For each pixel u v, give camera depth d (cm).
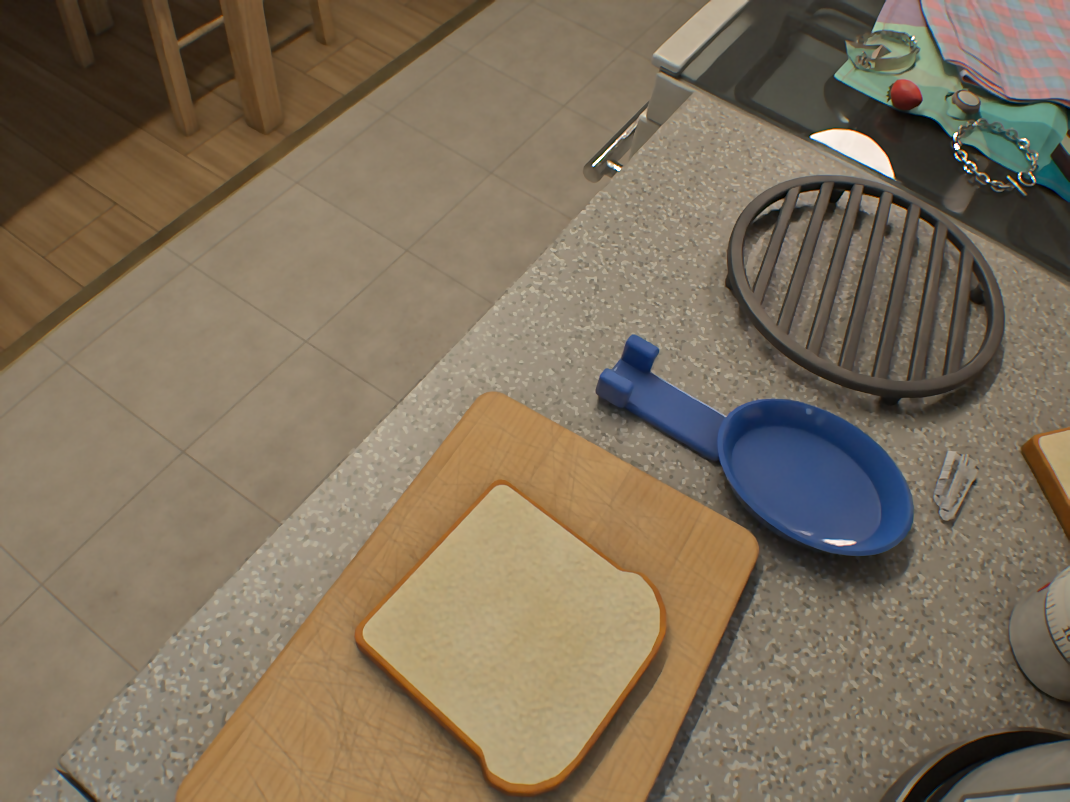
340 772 33.9
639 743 35.7
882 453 44.3
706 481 44.7
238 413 147.1
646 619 37.2
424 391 46.0
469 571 37.6
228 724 34.5
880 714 38.9
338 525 41.3
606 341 49.1
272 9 210.1
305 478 141.6
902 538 41.7
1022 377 50.8
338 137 187.1
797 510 43.7
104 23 199.0
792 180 55.6
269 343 155.7
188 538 134.0
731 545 41.0
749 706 38.5
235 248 167.1
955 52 65.7
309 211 174.3
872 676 39.8
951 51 65.7
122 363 150.2
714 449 45.0
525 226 178.3
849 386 47.3
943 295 53.8
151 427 144.0
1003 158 62.3
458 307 164.7
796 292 50.3
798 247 54.8
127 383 148.1
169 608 127.8
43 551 130.4
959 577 43.1
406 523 40.0
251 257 166.2
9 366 147.4
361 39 206.6
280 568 39.9
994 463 47.1
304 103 192.0
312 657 36.2
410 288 166.1
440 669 35.2
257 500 138.7
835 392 48.7
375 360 156.0
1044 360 51.7
